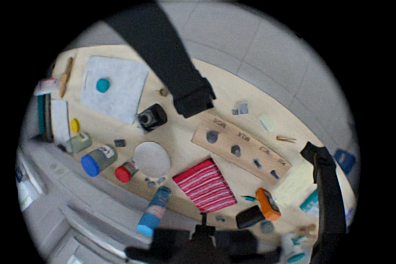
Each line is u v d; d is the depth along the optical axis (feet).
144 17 0.168
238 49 2.183
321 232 0.362
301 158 1.016
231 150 1.062
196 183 1.379
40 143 1.458
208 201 1.499
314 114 2.459
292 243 1.415
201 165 1.217
